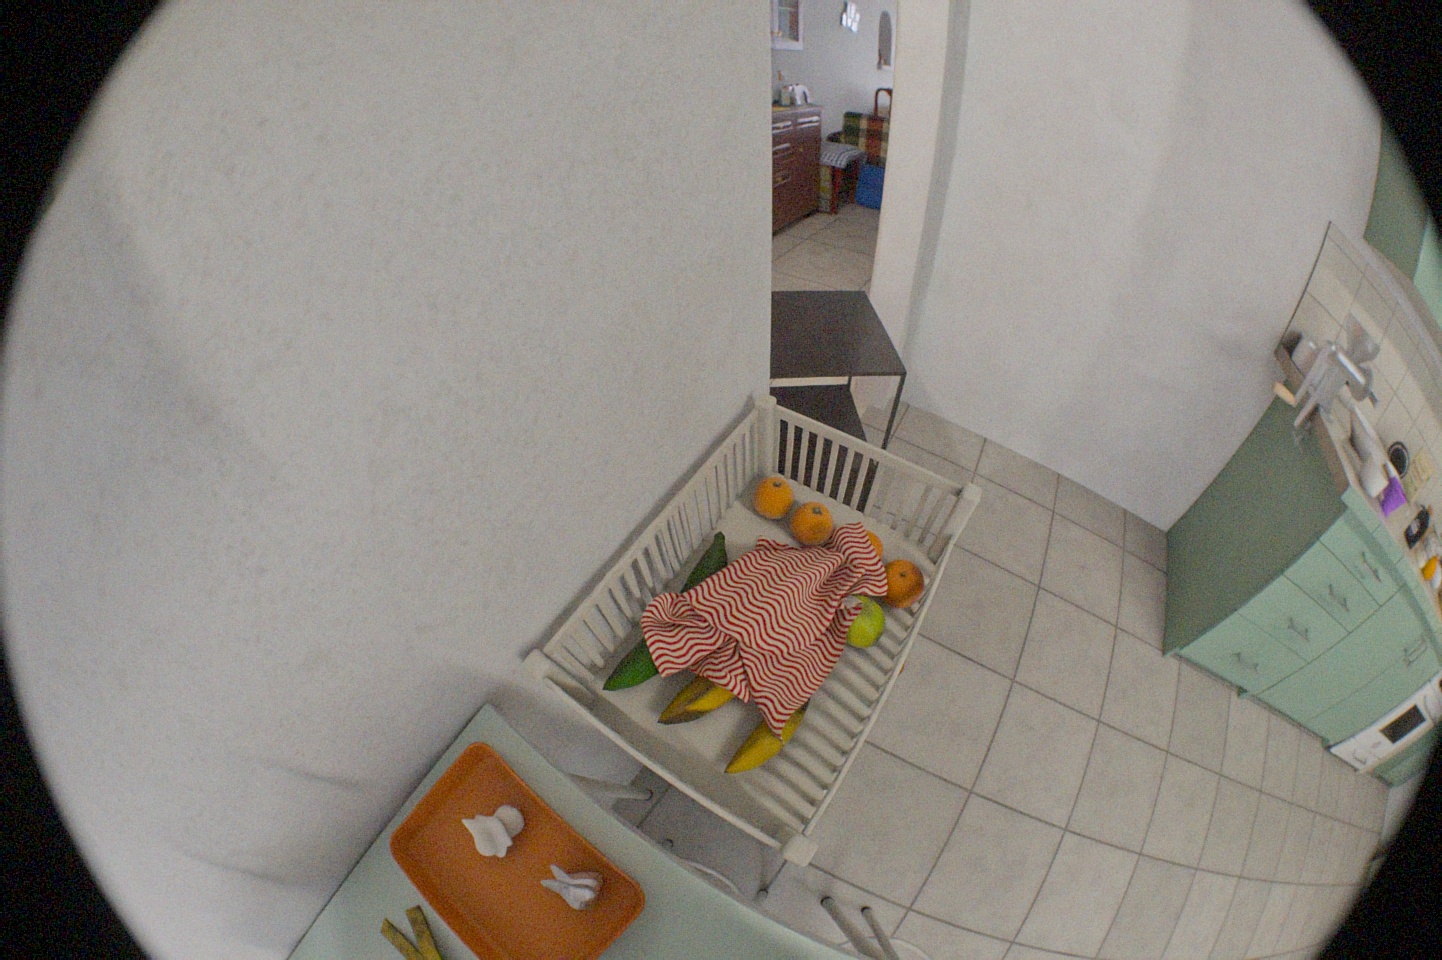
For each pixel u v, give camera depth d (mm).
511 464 321
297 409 163
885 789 915
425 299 208
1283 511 598
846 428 1265
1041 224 978
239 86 53
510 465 321
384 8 86
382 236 167
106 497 62
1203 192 574
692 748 467
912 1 645
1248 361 733
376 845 273
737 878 802
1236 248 588
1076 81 621
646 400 436
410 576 270
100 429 54
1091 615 1130
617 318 353
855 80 3286
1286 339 582
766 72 335
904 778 927
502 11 137
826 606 519
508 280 251
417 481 252
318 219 131
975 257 1180
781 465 1189
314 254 138
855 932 490
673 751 465
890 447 1585
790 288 2318
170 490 101
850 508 661
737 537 640
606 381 376
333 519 203
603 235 298
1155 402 1059
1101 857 677
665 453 508
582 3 168
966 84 812
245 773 150
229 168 75
